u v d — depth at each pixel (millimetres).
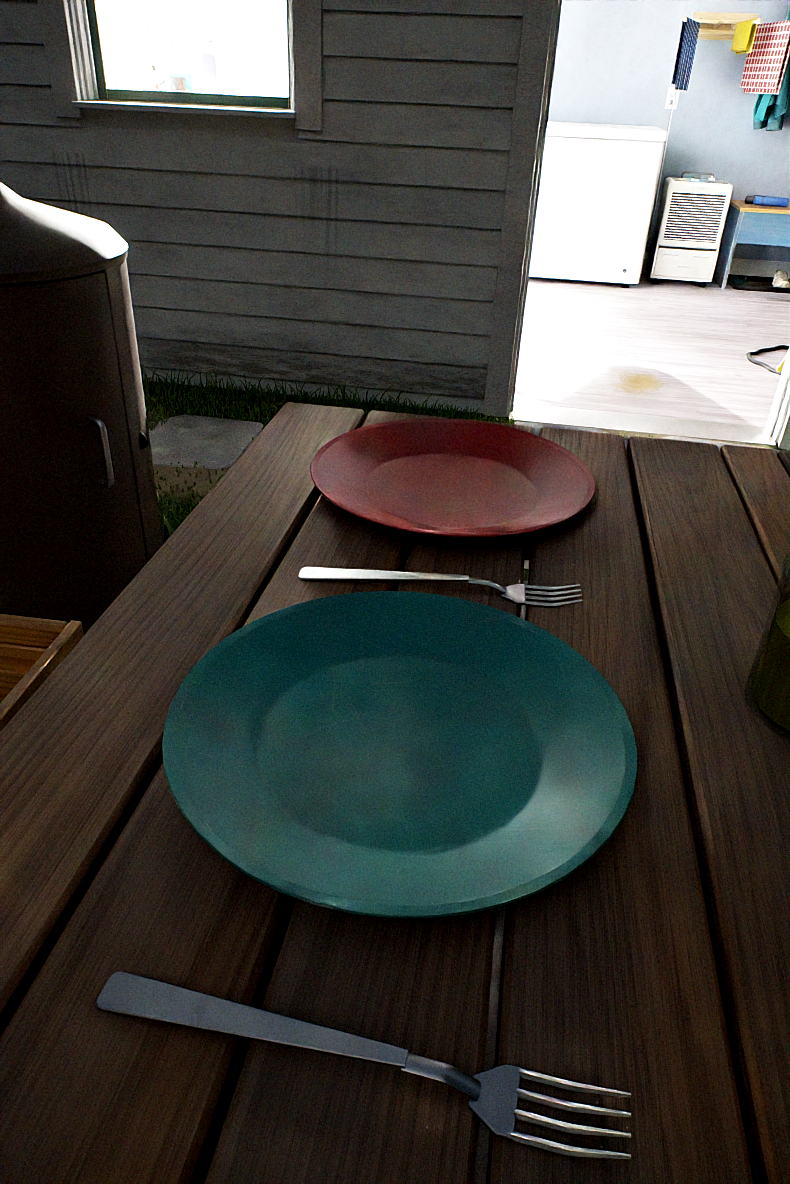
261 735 429
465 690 467
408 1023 304
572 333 4042
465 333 2878
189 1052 292
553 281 5092
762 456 791
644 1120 278
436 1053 295
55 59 2630
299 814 384
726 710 464
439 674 479
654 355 3762
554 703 450
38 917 336
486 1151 937
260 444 770
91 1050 291
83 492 1470
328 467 693
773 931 343
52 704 447
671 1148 271
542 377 3417
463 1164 265
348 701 456
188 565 578
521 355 3682
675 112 4973
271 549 602
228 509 654
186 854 365
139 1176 259
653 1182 263
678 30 4762
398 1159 265
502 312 2798
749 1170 268
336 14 2451
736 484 742
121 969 318
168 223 2856
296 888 329
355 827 379
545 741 431
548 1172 264
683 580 586
